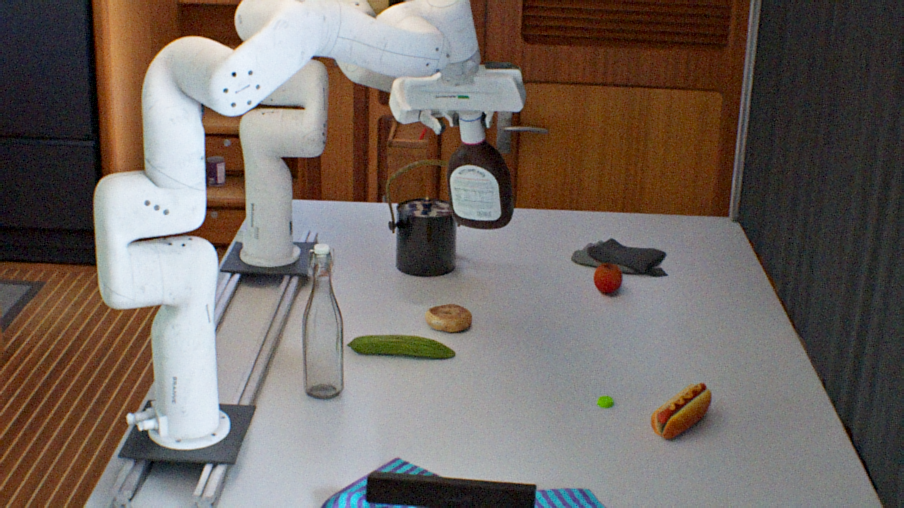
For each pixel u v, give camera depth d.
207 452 1.850
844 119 2.149
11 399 3.941
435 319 2.363
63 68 4.707
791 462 1.949
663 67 3.377
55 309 4.615
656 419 2.000
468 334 2.364
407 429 2.015
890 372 1.847
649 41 3.375
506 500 1.233
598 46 3.363
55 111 4.770
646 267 2.669
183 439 1.863
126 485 1.763
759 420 2.077
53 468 3.562
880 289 1.917
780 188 2.626
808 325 2.356
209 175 5.302
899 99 1.862
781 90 2.653
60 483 3.488
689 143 3.464
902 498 1.755
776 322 2.461
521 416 2.069
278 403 2.080
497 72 2.019
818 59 2.338
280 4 1.690
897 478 1.797
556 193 3.529
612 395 2.149
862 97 2.052
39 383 4.054
